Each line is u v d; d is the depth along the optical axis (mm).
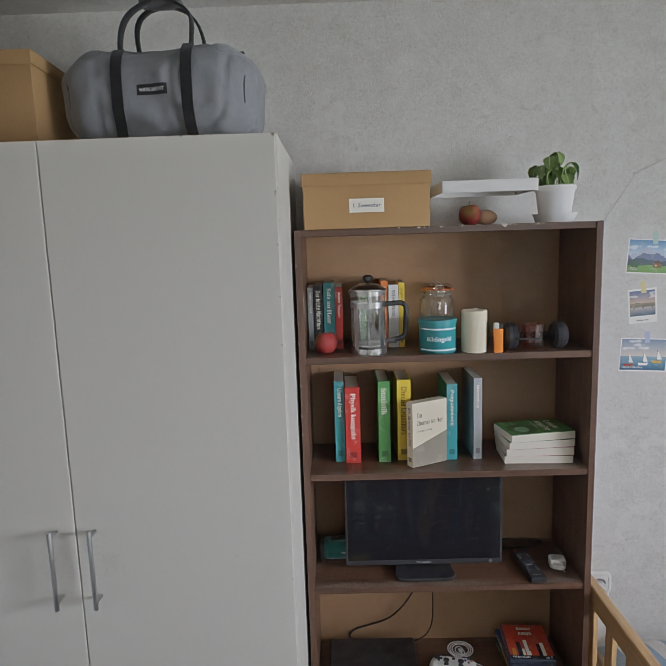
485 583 1762
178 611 1448
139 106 1436
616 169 1846
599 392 1954
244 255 1315
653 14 1777
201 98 1422
